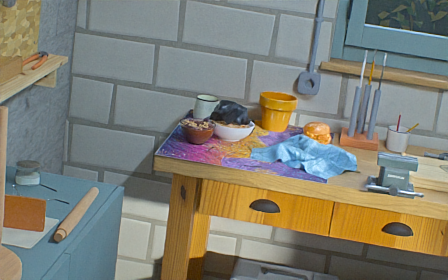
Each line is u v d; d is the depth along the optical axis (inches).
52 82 123.34
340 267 147.25
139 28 141.89
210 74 142.12
